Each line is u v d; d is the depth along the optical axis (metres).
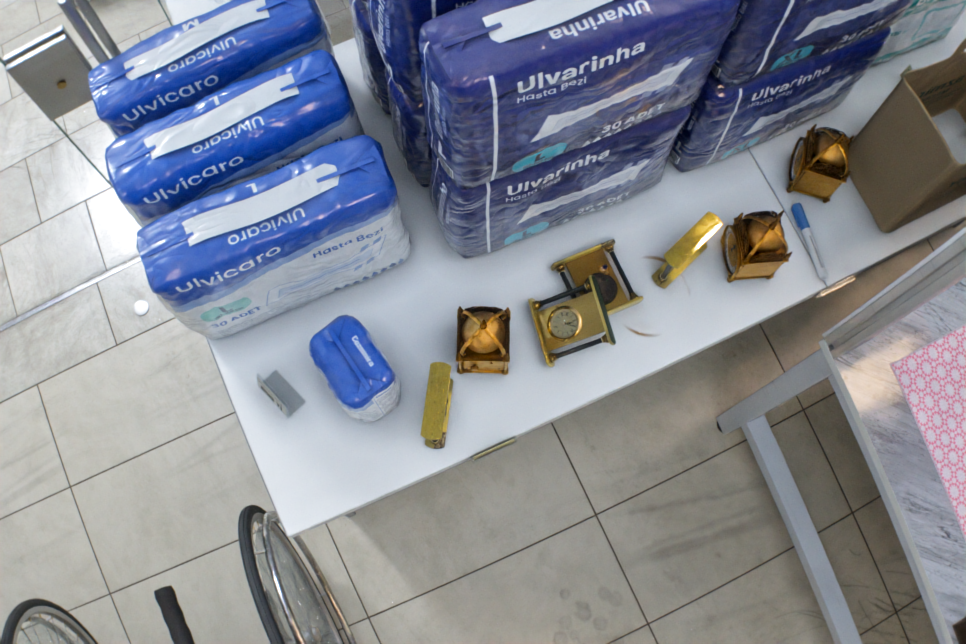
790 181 1.429
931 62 1.531
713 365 2.280
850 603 2.126
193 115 1.188
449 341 1.404
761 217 1.309
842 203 1.458
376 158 1.165
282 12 1.225
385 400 1.289
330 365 1.238
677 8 0.917
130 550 2.174
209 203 1.156
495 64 0.894
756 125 1.347
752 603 2.133
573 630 2.125
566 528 2.187
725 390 2.264
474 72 0.892
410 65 1.076
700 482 2.209
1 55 2.541
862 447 1.469
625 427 2.245
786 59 1.155
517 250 1.439
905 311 1.158
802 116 1.417
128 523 2.191
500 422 1.374
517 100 0.956
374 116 1.499
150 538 2.182
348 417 1.377
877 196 1.411
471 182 1.124
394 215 1.238
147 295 2.337
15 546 2.173
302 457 1.363
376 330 1.409
